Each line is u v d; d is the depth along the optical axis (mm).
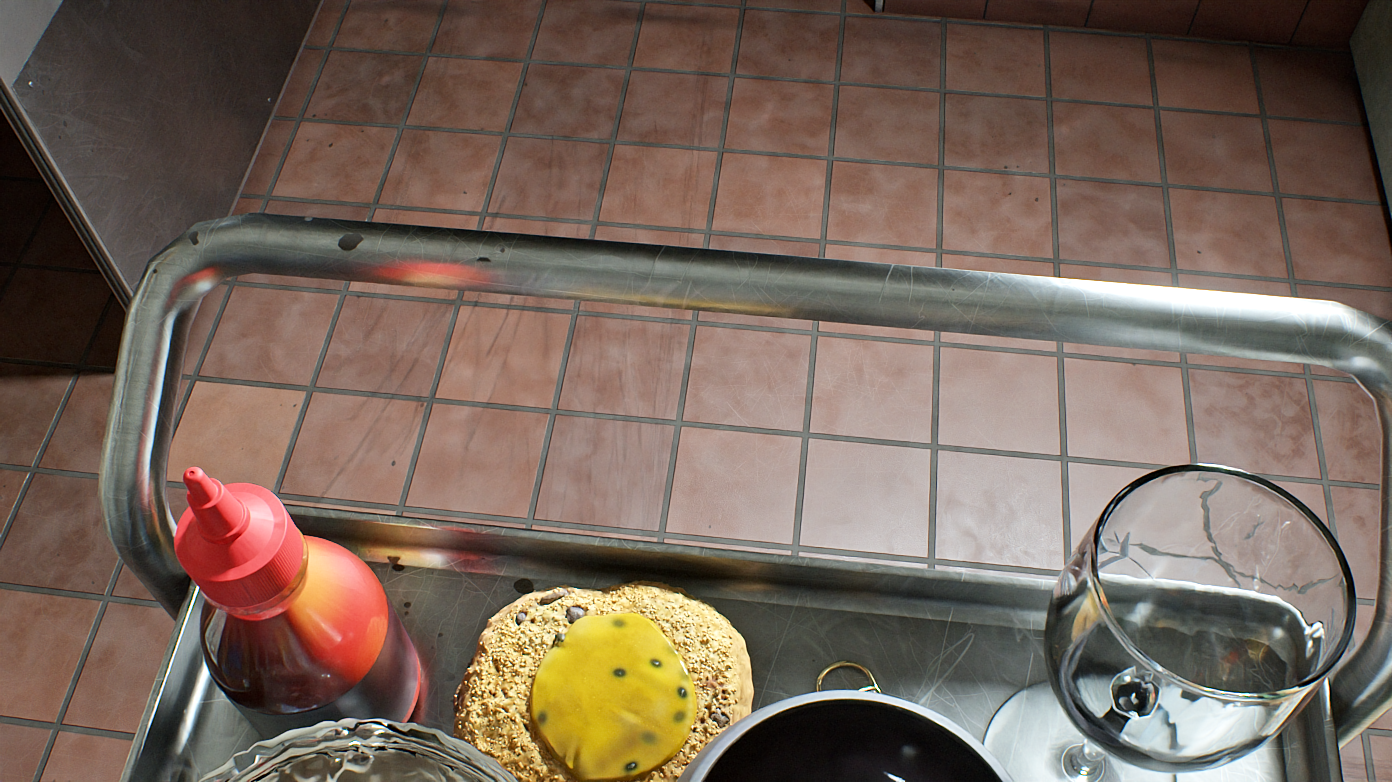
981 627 473
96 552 1501
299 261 439
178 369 442
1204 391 1607
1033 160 1828
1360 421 1580
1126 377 1621
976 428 1582
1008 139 1851
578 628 456
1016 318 420
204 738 453
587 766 428
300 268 441
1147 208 1776
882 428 1583
